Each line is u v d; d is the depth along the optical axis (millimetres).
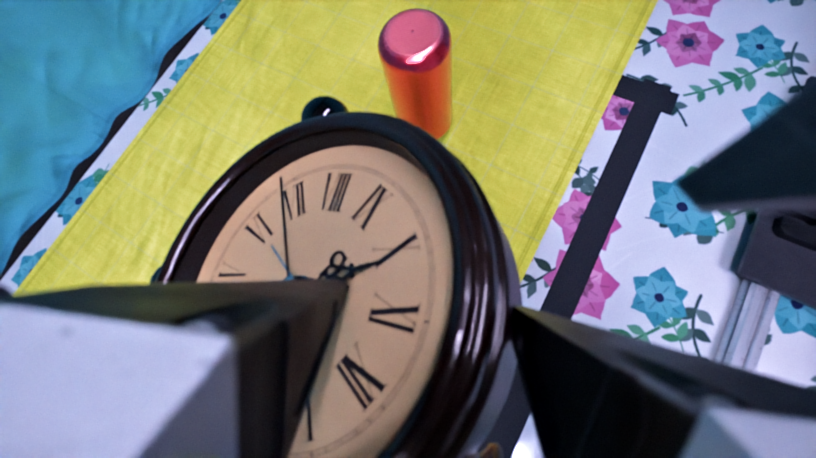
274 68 476
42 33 375
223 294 60
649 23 428
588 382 55
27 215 445
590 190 381
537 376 76
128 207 444
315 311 67
